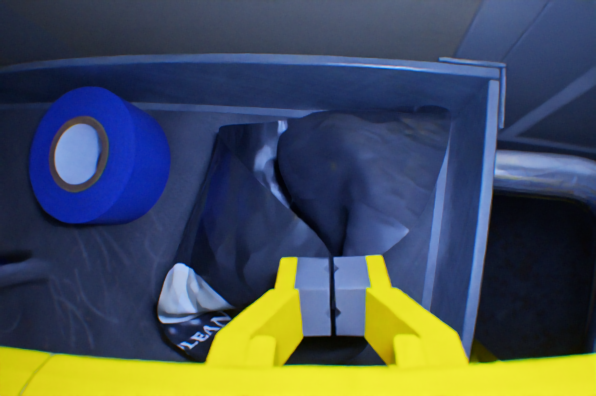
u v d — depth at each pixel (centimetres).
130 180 19.8
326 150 13.9
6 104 27.3
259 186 13.4
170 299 17.0
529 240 90.0
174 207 23.6
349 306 8.9
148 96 23.0
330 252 15.6
